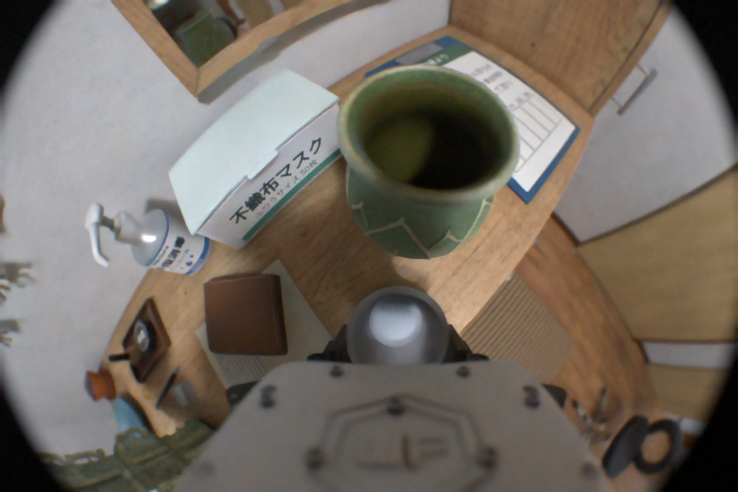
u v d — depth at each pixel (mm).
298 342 245
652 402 537
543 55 266
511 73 303
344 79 339
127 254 259
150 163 215
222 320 243
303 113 209
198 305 273
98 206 126
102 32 58
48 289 125
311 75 309
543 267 1059
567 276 1019
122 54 96
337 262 263
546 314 988
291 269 268
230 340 236
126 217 161
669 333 443
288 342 246
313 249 270
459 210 104
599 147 580
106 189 176
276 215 288
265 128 211
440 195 80
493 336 1014
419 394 57
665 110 212
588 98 250
